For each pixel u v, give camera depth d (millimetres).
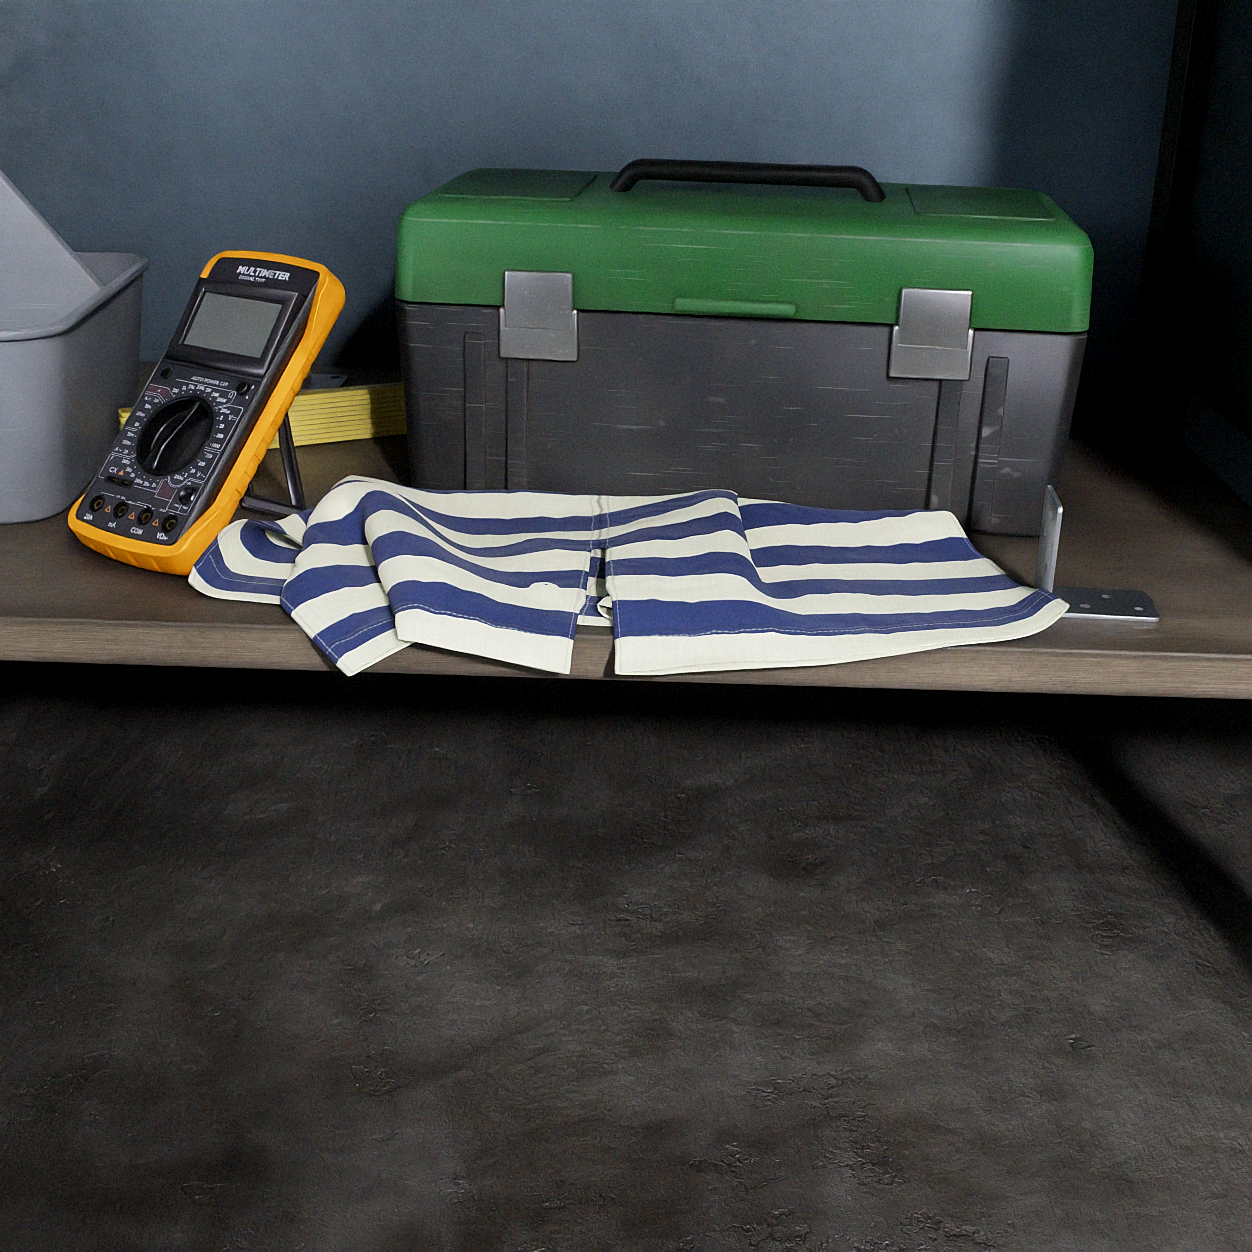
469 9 1242
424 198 940
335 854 1033
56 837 1044
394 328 1339
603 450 956
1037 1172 772
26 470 917
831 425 934
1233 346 1109
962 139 1270
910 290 892
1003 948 951
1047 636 810
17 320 992
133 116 1279
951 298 891
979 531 951
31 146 1289
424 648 804
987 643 800
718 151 1278
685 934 958
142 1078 822
